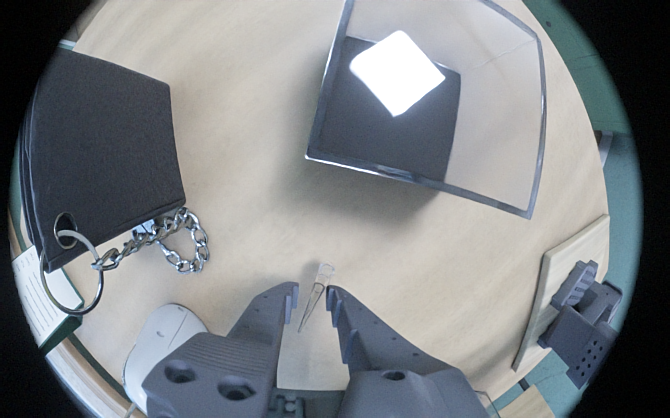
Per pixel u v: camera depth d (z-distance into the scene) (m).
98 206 0.063
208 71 0.120
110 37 0.101
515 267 0.153
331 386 0.174
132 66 0.113
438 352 0.169
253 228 0.142
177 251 0.145
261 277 0.149
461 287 0.154
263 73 0.122
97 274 0.150
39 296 0.097
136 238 0.136
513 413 0.292
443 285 0.153
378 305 0.155
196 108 0.125
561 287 0.144
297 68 0.122
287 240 0.144
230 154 0.132
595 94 0.516
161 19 0.105
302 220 0.141
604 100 0.465
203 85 0.122
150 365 0.082
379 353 0.059
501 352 0.177
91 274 0.151
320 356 0.165
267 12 0.111
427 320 0.159
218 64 0.119
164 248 0.138
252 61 0.120
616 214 0.521
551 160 0.133
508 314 0.164
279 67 0.121
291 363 0.167
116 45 0.105
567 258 0.140
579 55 0.455
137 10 0.098
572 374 0.074
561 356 0.099
